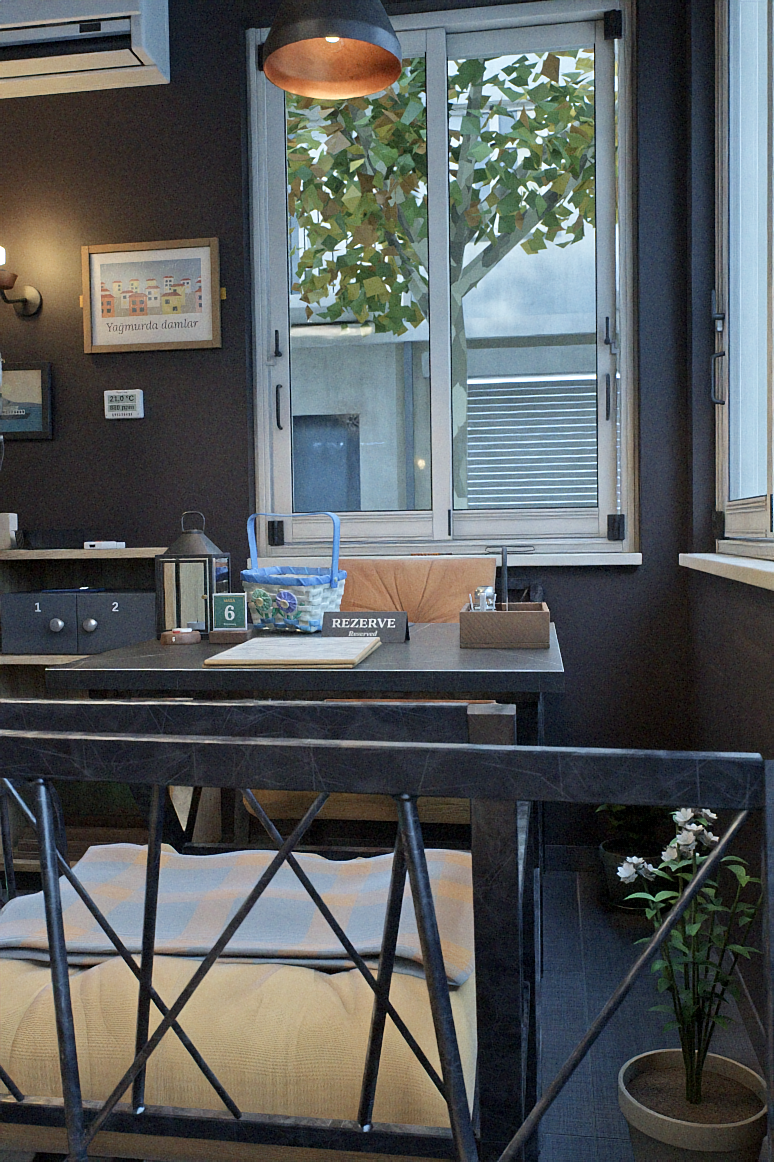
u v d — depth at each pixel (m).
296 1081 0.936
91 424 3.003
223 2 2.883
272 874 0.635
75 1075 0.643
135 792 1.750
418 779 0.620
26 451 3.040
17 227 3.011
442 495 2.916
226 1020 0.975
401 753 0.621
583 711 2.815
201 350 2.940
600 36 2.828
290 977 1.025
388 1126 0.878
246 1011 0.984
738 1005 2.004
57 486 3.029
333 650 1.574
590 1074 1.779
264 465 2.989
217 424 2.943
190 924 1.178
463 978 1.040
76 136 2.970
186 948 1.072
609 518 2.827
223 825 2.996
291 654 1.530
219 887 1.286
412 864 0.614
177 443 2.964
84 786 3.052
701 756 0.583
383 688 1.452
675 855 1.481
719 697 2.243
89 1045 0.975
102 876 1.317
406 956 1.038
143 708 0.804
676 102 2.703
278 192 2.950
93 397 2.999
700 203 2.610
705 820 1.376
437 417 2.908
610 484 2.880
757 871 1.836
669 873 2.792
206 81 2.901
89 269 2.964
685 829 1.358
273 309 2.969
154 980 1.019
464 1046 0.973
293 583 1.954
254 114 2.939
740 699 1.989
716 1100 1.412
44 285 3.006
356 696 1.539
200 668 1.499
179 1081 0.954
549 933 2.403
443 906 1.167
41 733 0.682
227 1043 0.959
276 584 1.970
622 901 2.525
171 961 1.058
